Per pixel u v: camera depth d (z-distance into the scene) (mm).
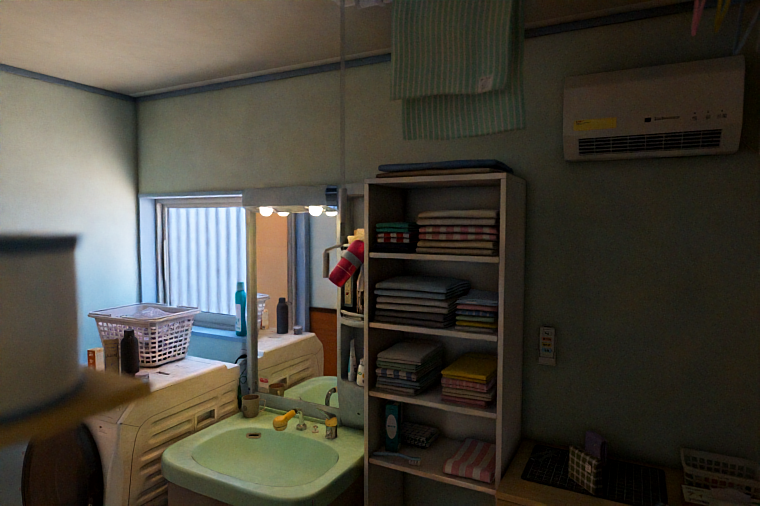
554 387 1970
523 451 1915
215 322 2992
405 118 1458
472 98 1382
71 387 514
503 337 1709
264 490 1797
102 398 511
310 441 2239
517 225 1851
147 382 559
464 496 2172
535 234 1972
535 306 1987
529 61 1947
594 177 1861
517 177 1825
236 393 2568
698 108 1586
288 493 1778
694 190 1717
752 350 1665
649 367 1810
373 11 1773
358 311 2278
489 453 1986
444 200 2133
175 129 2880
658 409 1804
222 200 2867
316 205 2215
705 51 1680
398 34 1409
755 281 1651
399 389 1934
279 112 2526
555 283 1947
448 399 1847
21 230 2484
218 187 2748
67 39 2056
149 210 3103
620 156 1749
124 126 2961
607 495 1602
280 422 2166
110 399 519
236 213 2886
